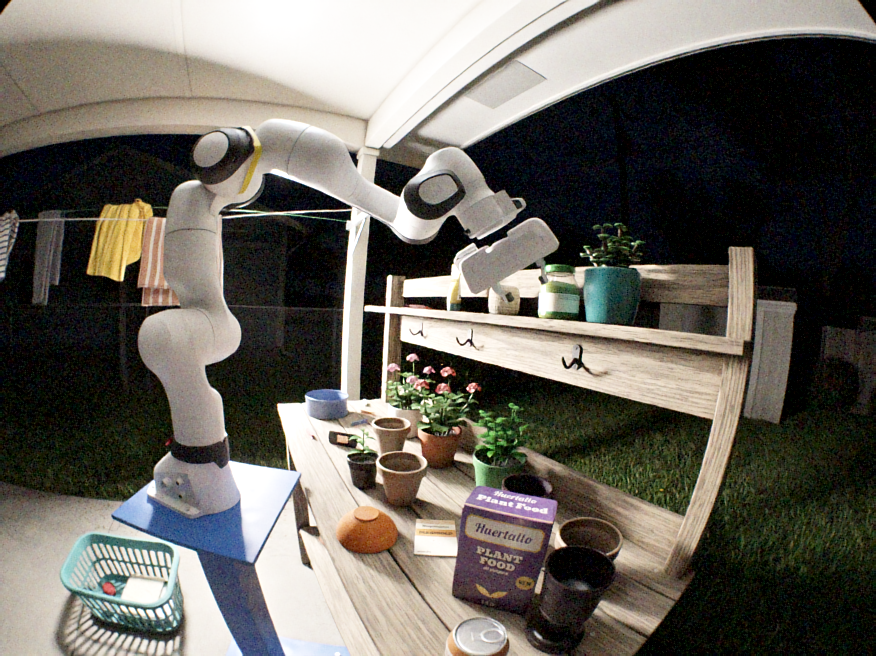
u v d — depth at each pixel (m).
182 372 0.450
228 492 0.538
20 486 0.777
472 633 0.248
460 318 0.828
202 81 1.099
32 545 0.507
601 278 0.510
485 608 0.394
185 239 0.462
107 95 0.848
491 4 0.742
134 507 0.418
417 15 0.887
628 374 0.583
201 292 0.518
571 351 0.709
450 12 0.863
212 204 0.497
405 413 1.072
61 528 0.785
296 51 1.053
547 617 0.305
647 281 0.546
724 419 0.374
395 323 1.489
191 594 0.911
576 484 0.672
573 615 0.285
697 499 0.392
